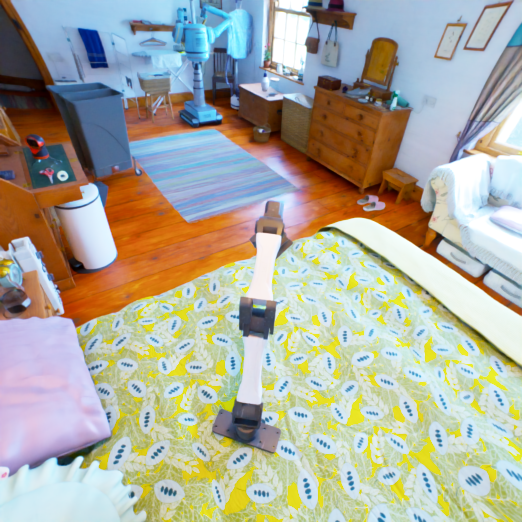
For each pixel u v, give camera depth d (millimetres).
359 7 3546
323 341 1246
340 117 3626
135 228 2960
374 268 1607
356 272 1571
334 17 3823
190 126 5017
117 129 3266
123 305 2277
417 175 3609
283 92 5067
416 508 874
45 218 2090
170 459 901
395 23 3274
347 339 1255
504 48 2671
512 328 1351
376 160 3538
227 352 1172
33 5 4400
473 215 2683
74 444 864
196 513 816
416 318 1364
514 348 1258
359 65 3774
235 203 3403
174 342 1201
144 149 4253
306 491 868
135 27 4835
